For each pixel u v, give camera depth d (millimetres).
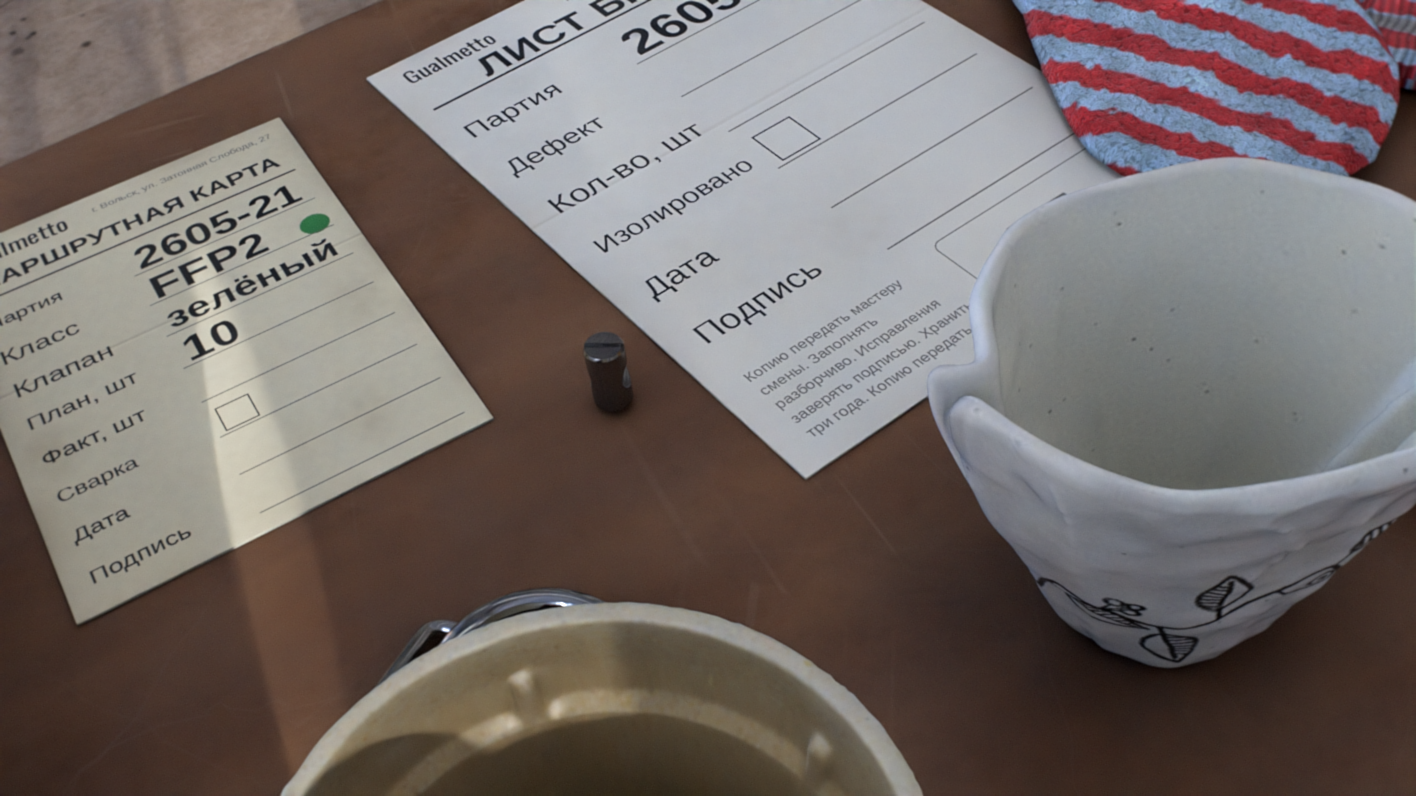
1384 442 268
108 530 355
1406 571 316
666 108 442
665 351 378
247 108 463
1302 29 414
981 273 265
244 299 404
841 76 444
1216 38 416
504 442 363
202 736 317
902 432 354
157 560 348
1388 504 244
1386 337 273
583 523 345
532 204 419
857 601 324
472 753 234
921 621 319
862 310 380
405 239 416
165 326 400
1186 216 281
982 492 263
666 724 237
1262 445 303
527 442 363
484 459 360
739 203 411
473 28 478
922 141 421
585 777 247
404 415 371
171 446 371
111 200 438
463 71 463
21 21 1880
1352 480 229
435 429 367
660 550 338
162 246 422
